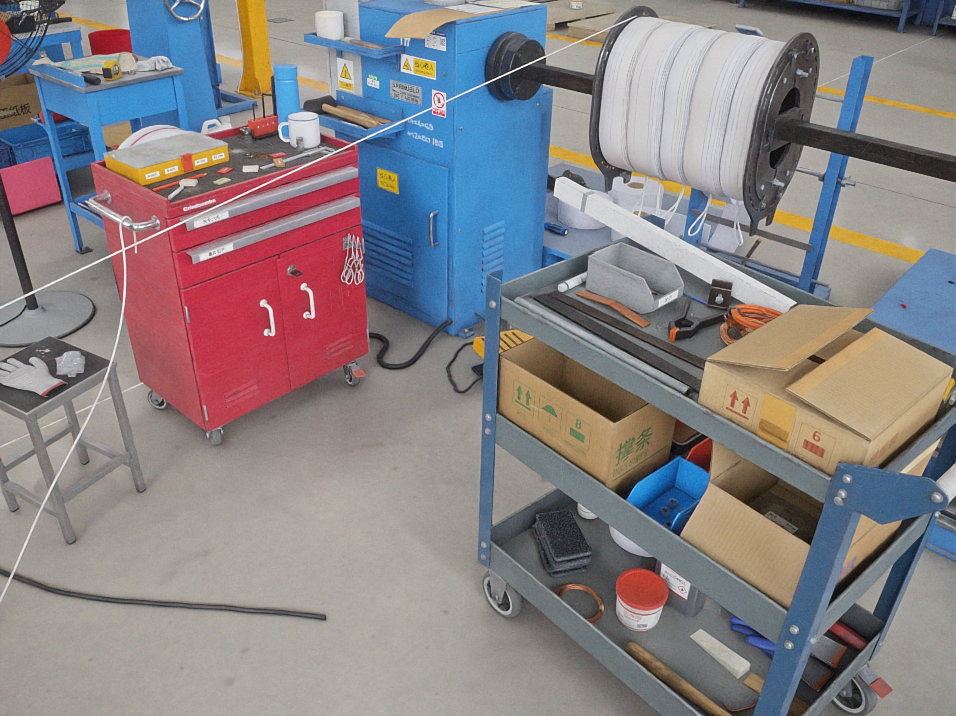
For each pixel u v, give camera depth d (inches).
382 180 118.80
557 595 72.05
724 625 70.02
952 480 39.50
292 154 94.08
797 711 62.10
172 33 153.44
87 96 119.27
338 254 99.04
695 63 85.95
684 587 69.41
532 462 64.51
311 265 96.51
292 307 96.77
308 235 94.46
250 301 91.82
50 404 77.82
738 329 60.28
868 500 42.22
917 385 46.19
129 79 122.69
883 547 55.92
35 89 168.69
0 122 165.80
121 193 85.63
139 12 156.62
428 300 122.54
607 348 56.48
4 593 77.40
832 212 118.92
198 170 89.08
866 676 67.38
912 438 48.01
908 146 80.29
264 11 225.25
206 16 203.92
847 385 45.54
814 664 66.05
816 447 44.60
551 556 74.04
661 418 61.16
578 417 59.38
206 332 88.93
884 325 58.15
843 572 51.79
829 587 46.93
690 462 61.22
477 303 124.03
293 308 96.95
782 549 51.25
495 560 74.05
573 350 56.35
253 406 98.04
